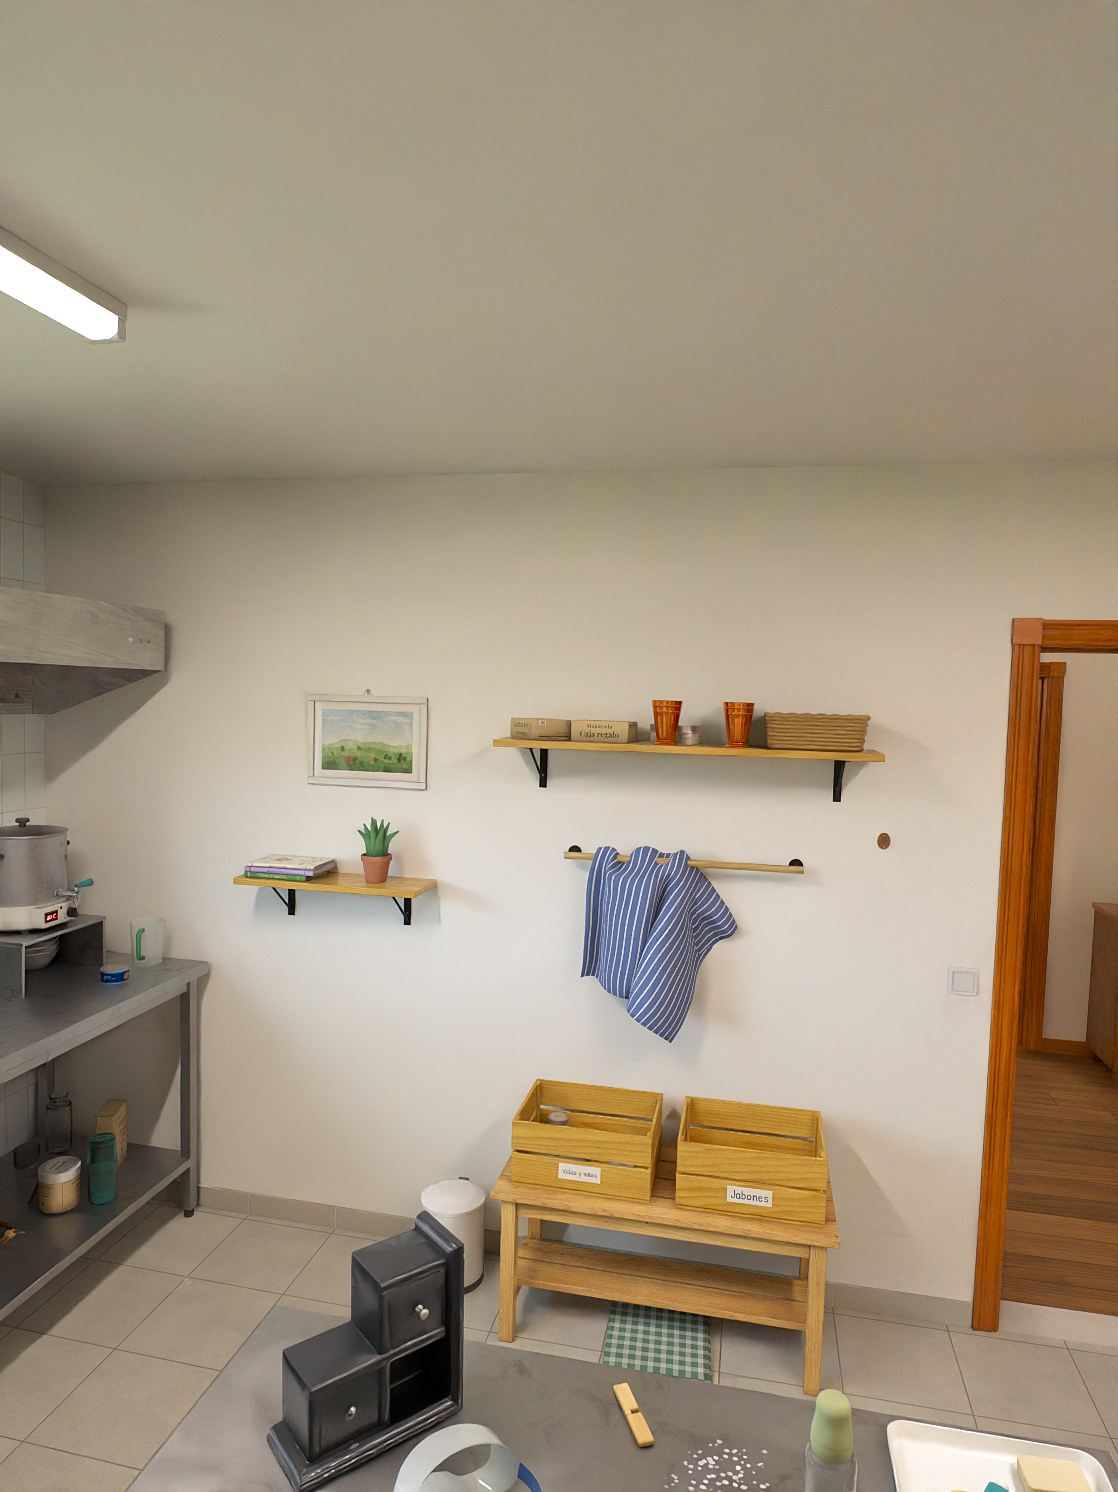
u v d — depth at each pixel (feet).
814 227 4.356
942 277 4.822
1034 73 3.237
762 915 9.072
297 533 9.904
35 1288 8.013
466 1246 9.111
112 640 9.117
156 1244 9.793
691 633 9.077
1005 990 8.580
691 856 9.190
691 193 4.095
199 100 3.525
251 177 4.057
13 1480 6.793
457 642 9.588
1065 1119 13.414
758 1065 9.156
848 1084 8.980
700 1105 9.054
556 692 9.394
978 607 8.511
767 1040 9.124
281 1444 3.714
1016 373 6.169
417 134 3.713
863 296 5.080
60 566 10.546
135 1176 9.821
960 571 8.527
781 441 7.962
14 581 10.152
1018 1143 12.636
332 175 4.027
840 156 3.779
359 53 3.243
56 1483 6.784
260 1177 10.405
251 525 10.013
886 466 8.616
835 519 8.737
